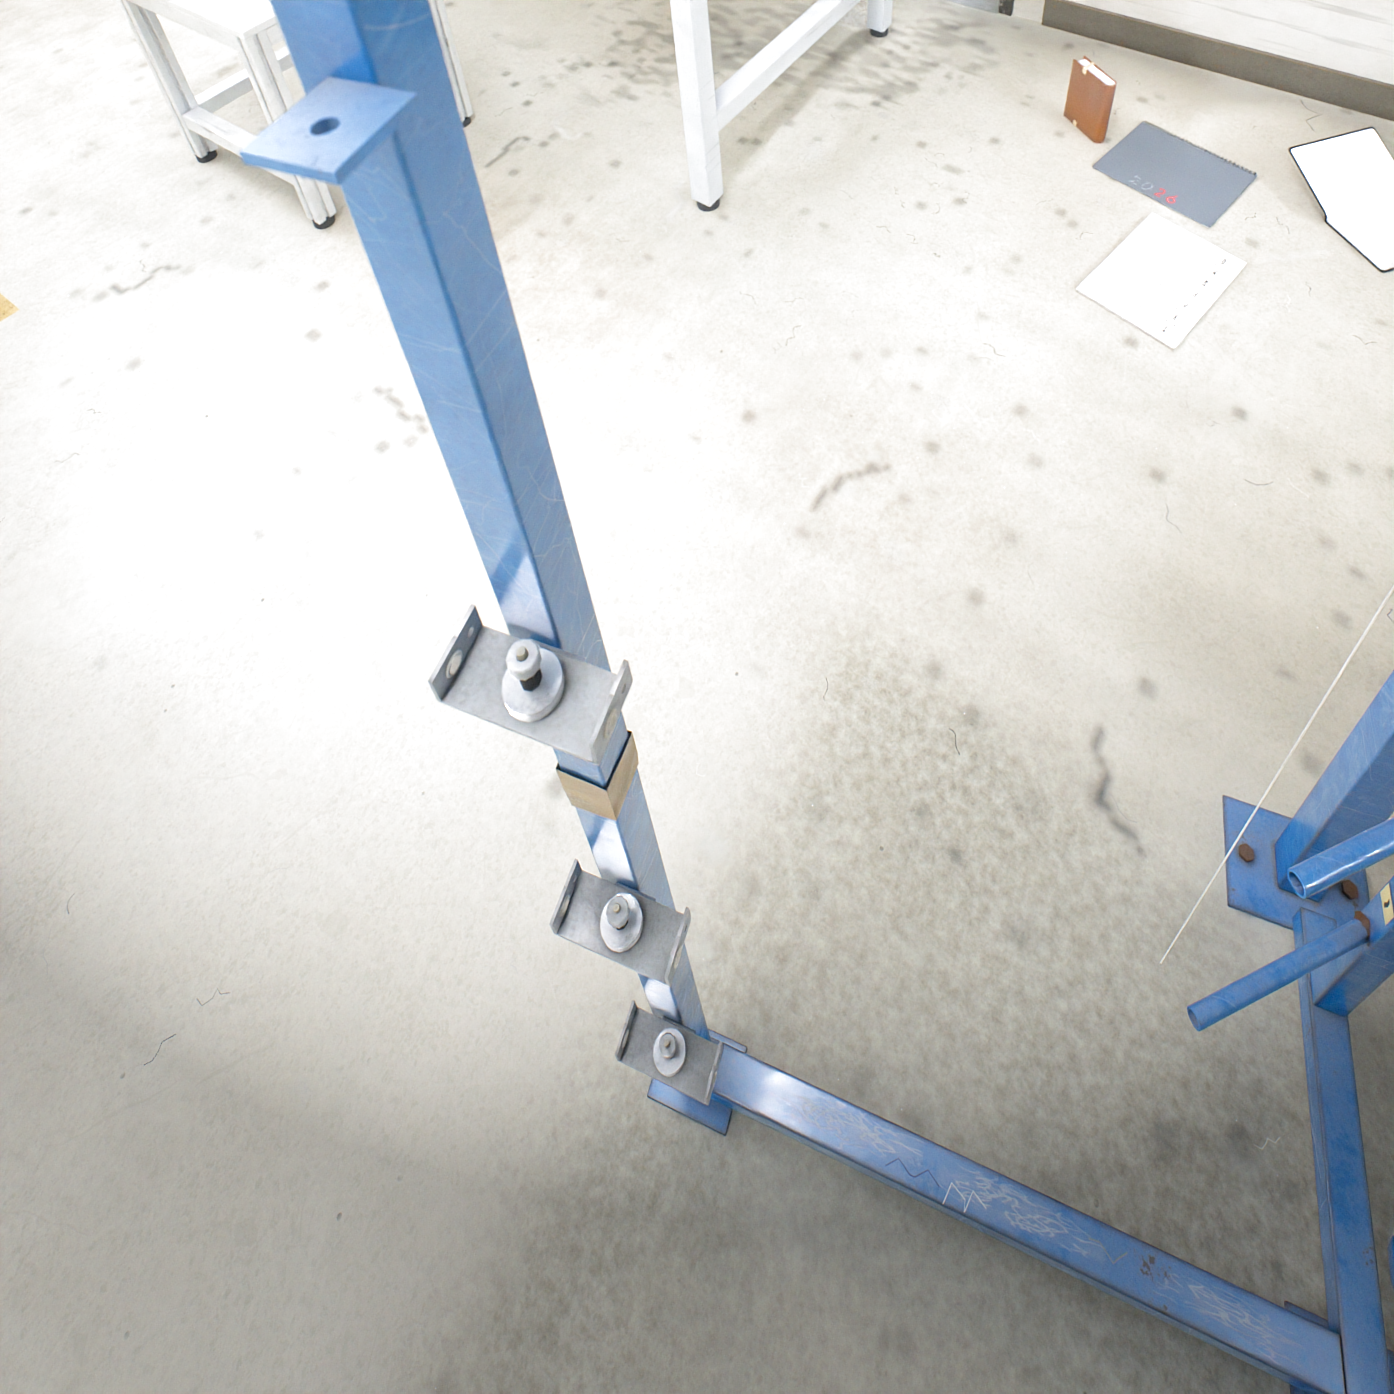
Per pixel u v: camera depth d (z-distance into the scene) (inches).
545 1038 37.24
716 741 45.23
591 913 22.92
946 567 51.50
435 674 15.68
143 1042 37.60
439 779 44.41
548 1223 33.46
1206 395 59.63
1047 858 41.17
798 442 58.00
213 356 65.09
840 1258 32.58
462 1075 36.51
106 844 42.89
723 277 69.18
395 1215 33.75
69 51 98.02
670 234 72.98
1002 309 65.81
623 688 15.81
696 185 73.73
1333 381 60.12
